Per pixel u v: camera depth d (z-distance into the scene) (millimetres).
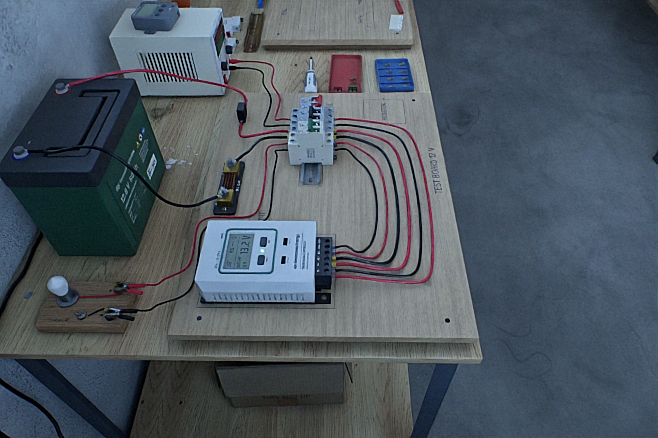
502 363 1510
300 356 708
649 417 1398
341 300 728
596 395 1441
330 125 914
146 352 715
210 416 1222
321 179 894
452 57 2639
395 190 867
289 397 1194
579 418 1399
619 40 2727
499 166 2081
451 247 789
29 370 811
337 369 1067
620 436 1366
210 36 1009
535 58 2621
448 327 696
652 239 1815
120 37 1013
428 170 906
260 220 832
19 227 828
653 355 1520
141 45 1025
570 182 2013
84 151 709
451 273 756
